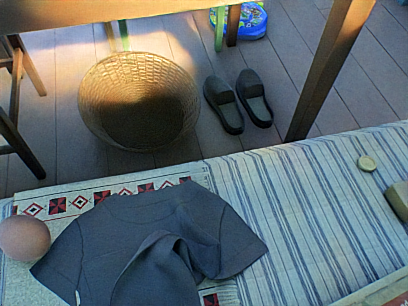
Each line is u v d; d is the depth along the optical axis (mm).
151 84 1277
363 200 524
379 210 514
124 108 1208
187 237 480
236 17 1292
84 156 1103
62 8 491
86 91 1167
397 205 500
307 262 470
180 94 1223
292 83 1293
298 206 517
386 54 1388
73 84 1285
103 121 1178
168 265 424
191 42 1425
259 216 508
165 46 1410
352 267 467
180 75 1206
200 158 1101
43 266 456
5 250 430
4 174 1064
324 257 474
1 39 1151
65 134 1153
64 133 1155
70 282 449
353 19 619
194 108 1124
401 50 1402
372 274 462
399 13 1544
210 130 1165
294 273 462
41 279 449
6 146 914
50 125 1175
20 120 1186
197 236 465
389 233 494
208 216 502
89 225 494
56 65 1344
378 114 1208
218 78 1234
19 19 490
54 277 453
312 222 503
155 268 442
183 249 436
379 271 464
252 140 1142
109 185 534
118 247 476
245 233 491
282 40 1435
